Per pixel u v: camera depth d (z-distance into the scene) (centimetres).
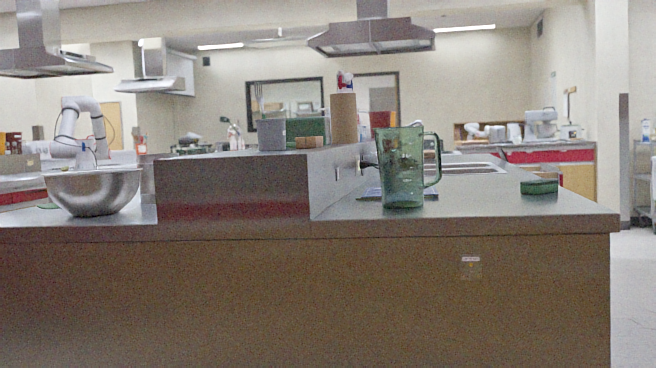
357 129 250.1
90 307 147.8
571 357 129.7
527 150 642.3
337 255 136.4
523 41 1039.7
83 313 148.3
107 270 146.2
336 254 136.4
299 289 138.6
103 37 742.9
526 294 130.2
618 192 627.1
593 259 127.3
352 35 456.2
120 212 169.8
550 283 129.2
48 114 766.9
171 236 142.6
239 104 1132.7
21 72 557.6
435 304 133.7
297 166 136.1
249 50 1120.9
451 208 145.4
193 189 140.7
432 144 1072.5
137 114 997.1
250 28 731.1
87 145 397.7
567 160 636.4
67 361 150.1
